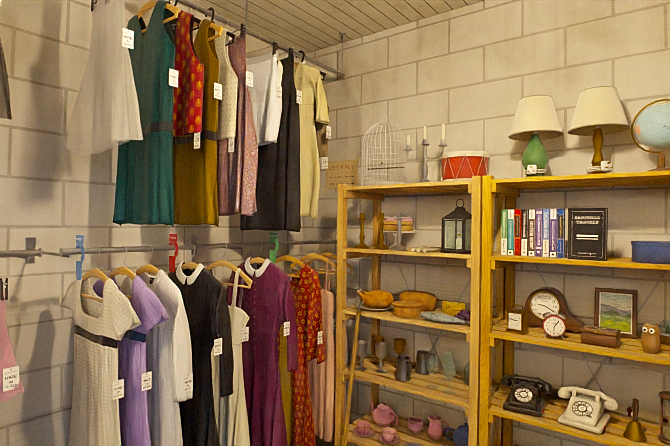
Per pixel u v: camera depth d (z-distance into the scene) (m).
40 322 2.020
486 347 2.139
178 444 1.780
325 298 2.814
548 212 2.111
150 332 1.748
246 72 2.145
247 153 2.121
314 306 2.560
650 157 2.109
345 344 2.714
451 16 2.747
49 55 2.040
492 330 2.187
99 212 2.232
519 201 2.486
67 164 2.110
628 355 1.780
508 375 2.238
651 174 1.741
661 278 2.072
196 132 1.949
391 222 2.727
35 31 1.992
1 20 1.885
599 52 2.247
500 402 2.218
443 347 2.755
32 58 1.984
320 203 3.384
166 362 1.856
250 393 2.534
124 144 2.018
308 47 3.362
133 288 1.780
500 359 2.492
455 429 2.699
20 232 1.954
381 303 2.645
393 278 2.983
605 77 2.230
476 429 2.163
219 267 2.840
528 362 2.444
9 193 1.919
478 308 2.166
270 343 2.405
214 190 2.006
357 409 3.151
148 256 2.448
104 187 2.252
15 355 1.938
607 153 2.222
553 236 2.093
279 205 2.475
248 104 2.145
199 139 1.919
